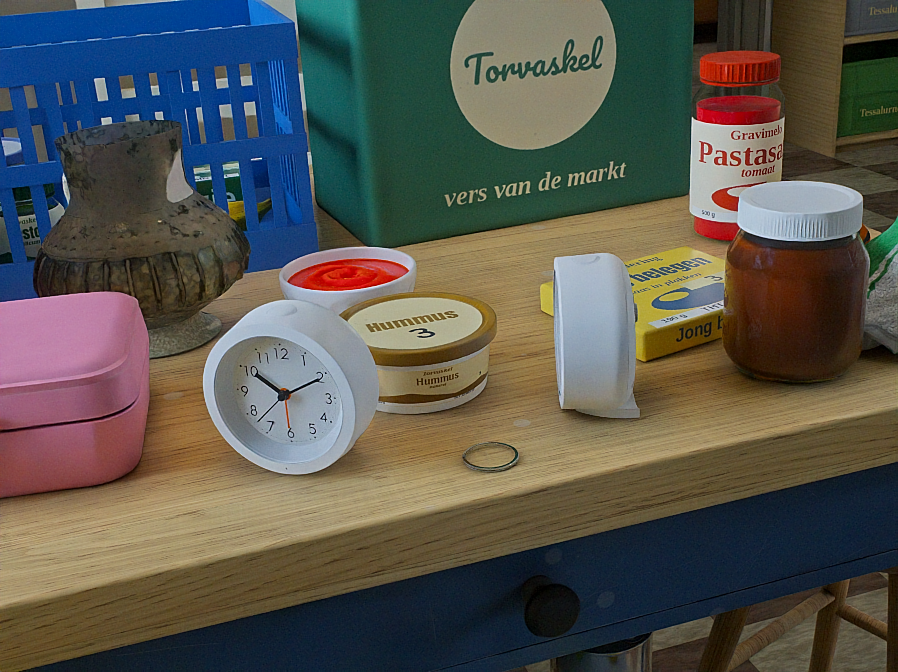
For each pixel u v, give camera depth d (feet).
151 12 3.613
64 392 1.977
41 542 1.908
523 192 3.378
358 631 2.129
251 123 10.680
